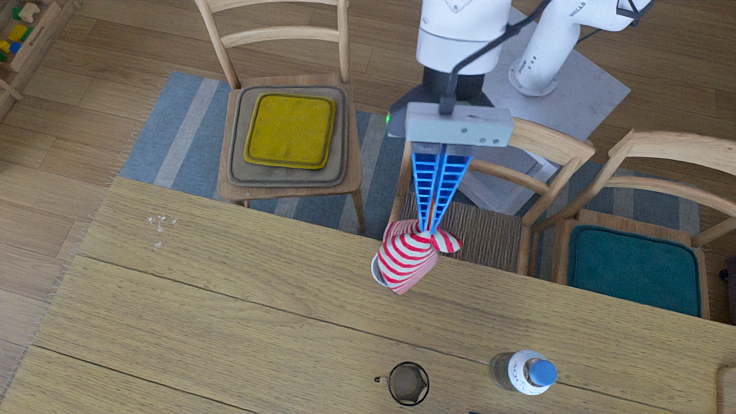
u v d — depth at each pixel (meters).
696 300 1.087
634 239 1.148
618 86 1.098
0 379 1.447
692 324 0.798
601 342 0.787
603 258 1.128
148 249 0.854
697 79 1.918
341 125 1.282
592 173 1.736
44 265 1.598
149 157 1.764
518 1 2.091
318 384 0.761
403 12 2.063
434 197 0.491
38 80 1.918
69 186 1.720
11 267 1.595
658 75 1.926
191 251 0.853
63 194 1.707
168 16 2.057
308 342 0.788
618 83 1.101
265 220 0.877
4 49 1.850
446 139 0.372
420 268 0.599
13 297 1.553
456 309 0.810
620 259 1.130
